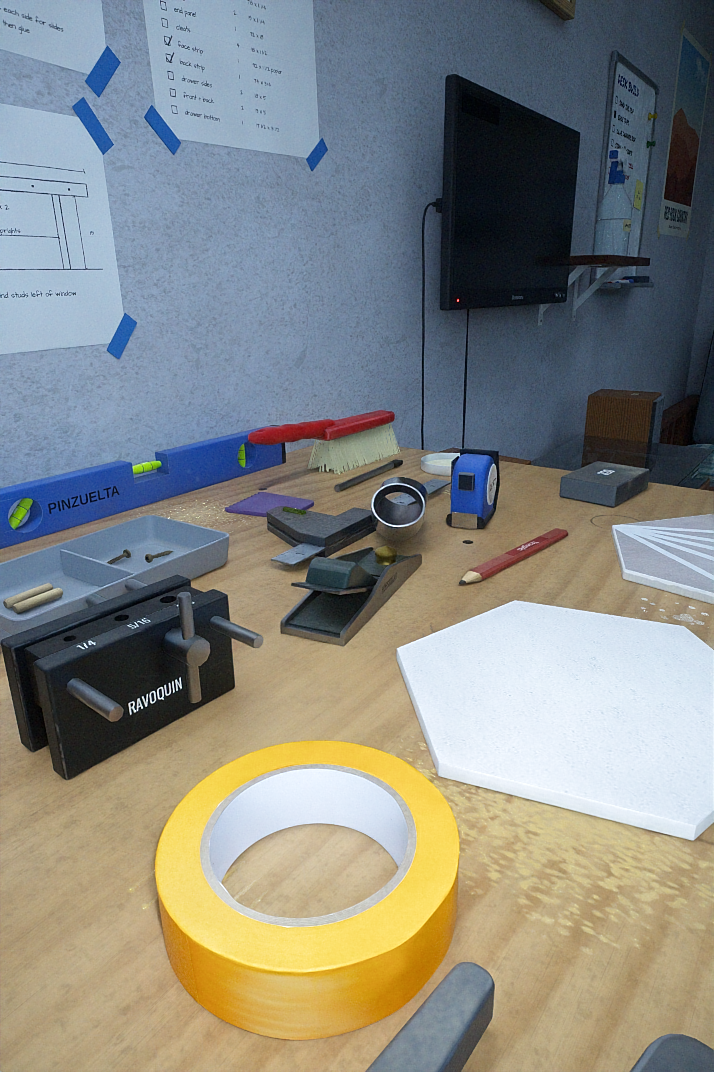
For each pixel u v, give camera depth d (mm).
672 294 2680
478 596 545
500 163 1214
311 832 312
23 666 351
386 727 385
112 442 783
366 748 319
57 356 712
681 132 2362
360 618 492
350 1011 225
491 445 1602
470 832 310
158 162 764
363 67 1006
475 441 1531
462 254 1166
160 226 781
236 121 838
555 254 1482
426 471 903
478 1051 222
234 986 223
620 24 1756
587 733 362
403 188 1140
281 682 430
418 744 370
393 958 224
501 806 325
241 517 737
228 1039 226
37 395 702
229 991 225
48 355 704
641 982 243
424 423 1337
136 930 265
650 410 1742
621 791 321
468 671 421
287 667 447
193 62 774
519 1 1330
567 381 1927
